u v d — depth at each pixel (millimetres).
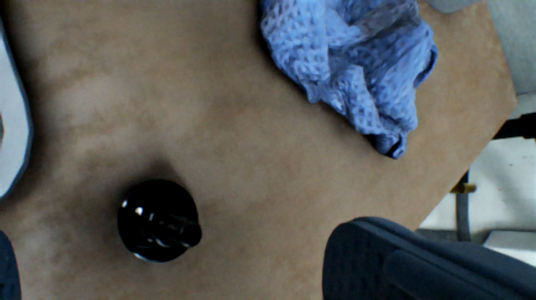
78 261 107
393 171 198
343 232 69
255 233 146
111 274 113
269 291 147
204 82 138
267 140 152
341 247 68
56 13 108
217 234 136
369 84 163
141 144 123
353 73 156
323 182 168
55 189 105
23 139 81
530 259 532
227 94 144
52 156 105
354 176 180
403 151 188
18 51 100
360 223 65
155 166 125
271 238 150
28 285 97
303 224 160
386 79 159
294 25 126
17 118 80
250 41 152
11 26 99
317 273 162
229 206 140
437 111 231
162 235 104
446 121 237
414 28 148
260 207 148
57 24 108
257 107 151
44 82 105
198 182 134
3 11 97
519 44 937
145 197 116
